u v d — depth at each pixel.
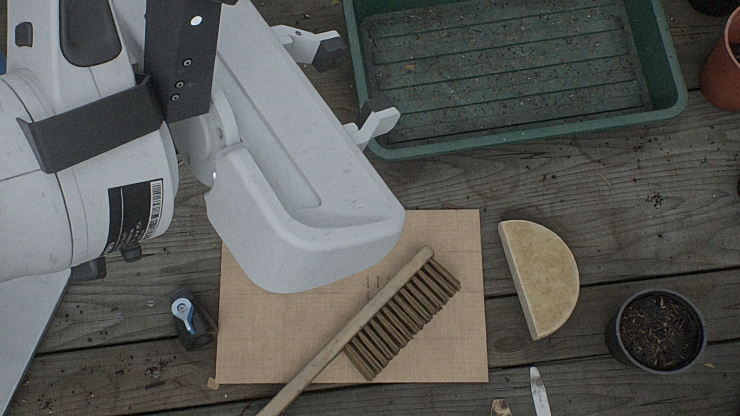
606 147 0.901
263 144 0.359
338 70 0.939
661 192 0.884
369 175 0.367
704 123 0.907
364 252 0.353
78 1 0.295
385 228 0.350
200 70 0.311
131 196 0.310
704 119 0.908
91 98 0.299
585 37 0.941
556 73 0.929
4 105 0.290
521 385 0.826
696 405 0.816
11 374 0.832
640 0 0.916
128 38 0.376
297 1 0.968
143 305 0.862
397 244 0.870
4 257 0.292
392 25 0.951
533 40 0.939
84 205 0.298
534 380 0.826
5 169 0.282
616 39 0.940
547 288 0.825
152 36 0.306
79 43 0.298
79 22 0.296
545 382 0.826
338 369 0.831
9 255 0.293
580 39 0.941
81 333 0.854
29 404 0.834
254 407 0.826
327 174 0.359
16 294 0.857
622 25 0.945
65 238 0.300
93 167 0.298
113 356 0.846
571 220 0.877
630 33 0.941
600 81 0.921
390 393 0.827
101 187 0.301
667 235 0.869
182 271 0.872
